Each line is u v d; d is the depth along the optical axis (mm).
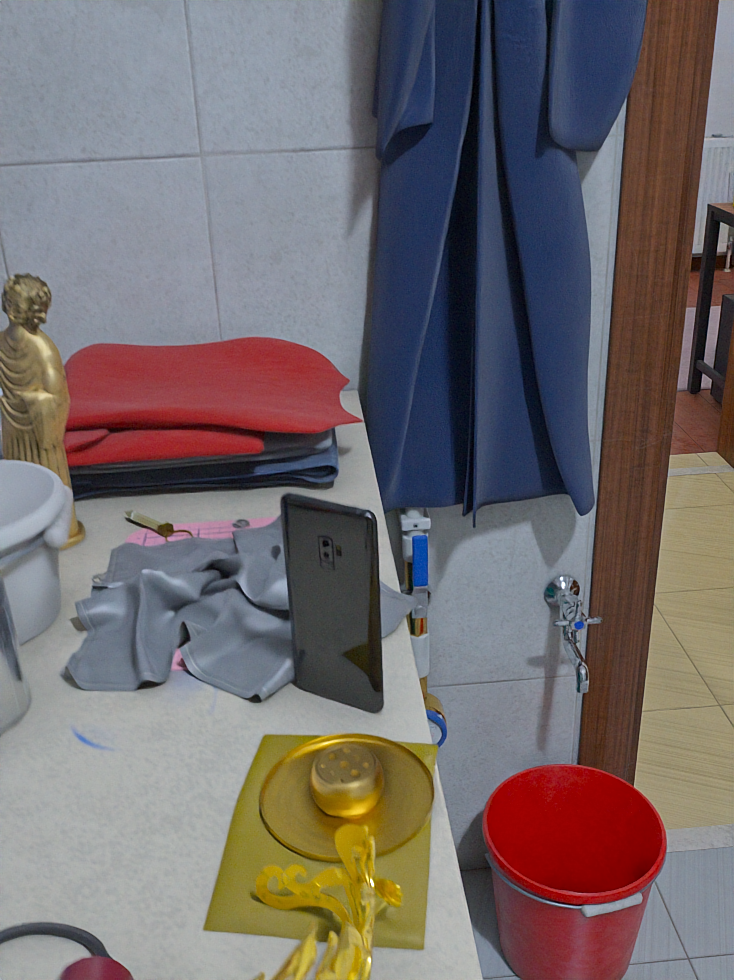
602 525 1404
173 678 725
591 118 1094
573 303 1181
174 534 926
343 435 1140
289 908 530
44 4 1066
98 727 677
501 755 1588
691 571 2569
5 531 710
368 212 1192
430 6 979
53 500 753
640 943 1550
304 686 701
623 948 1427
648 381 1305
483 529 1400
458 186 1167
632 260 1236
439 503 1291
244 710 688
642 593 1456
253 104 1128
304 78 1120
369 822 584
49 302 819
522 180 1102
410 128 1102
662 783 1869
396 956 502
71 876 558
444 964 497
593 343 1290
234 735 664
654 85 1145
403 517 1321
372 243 1209
